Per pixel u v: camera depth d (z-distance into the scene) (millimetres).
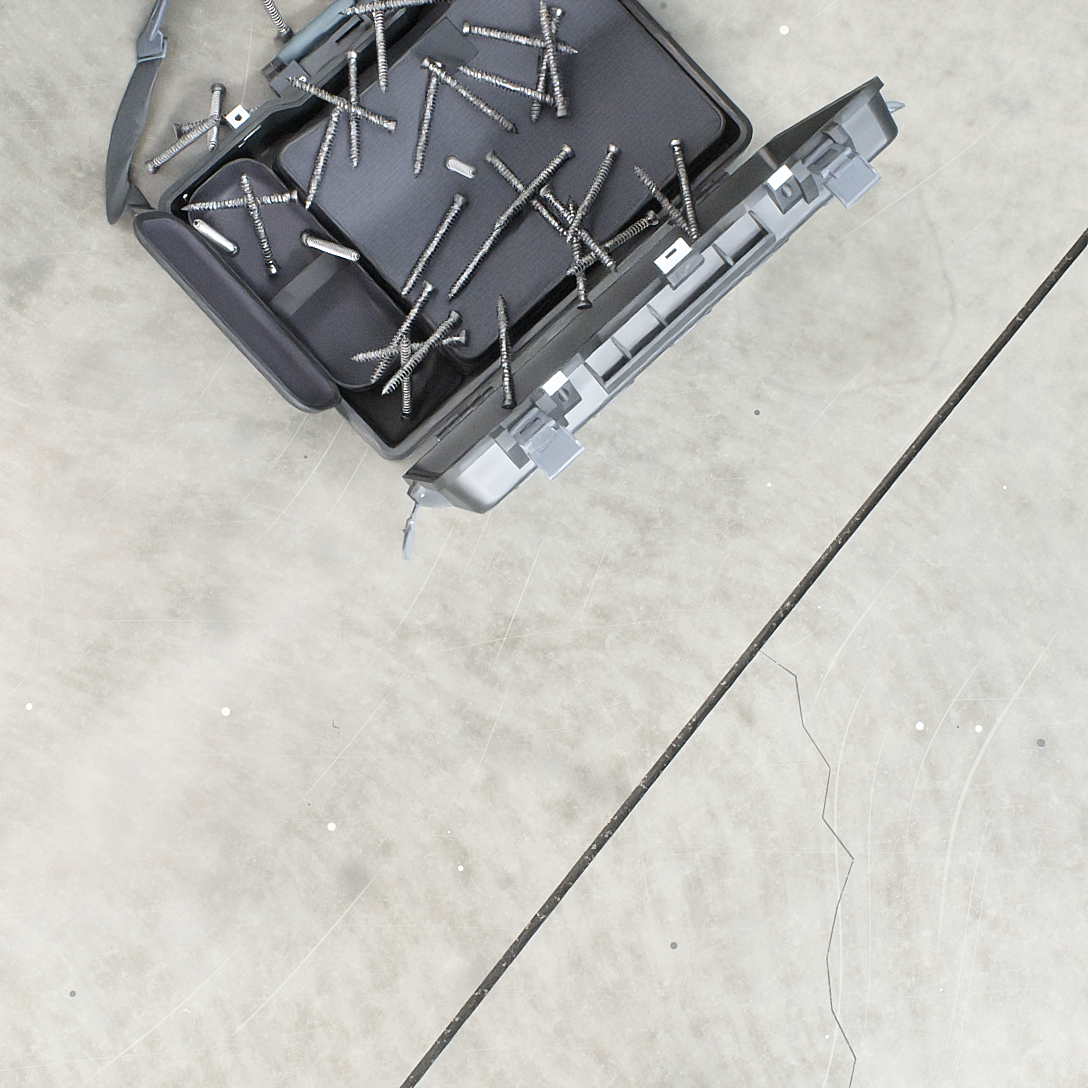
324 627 1448
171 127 1488
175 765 1436
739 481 1461
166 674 1443
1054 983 1423
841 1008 1420
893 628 1450
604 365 1173
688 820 1434
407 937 1424
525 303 1416
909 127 1490
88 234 1478
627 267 1478
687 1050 1416
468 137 1428
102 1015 1417
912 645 1448
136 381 1467
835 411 1467
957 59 1496
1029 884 1430
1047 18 1500
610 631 1448
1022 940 1426
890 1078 1415
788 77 1494
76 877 1427
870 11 1500
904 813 1435
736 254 1183
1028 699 1445
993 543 1457
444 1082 1413
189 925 1424
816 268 1479
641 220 1422
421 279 1417
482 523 1457
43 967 1421
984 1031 1419
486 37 1431
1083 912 1429
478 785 1436
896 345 1473
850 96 1230
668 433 1465
